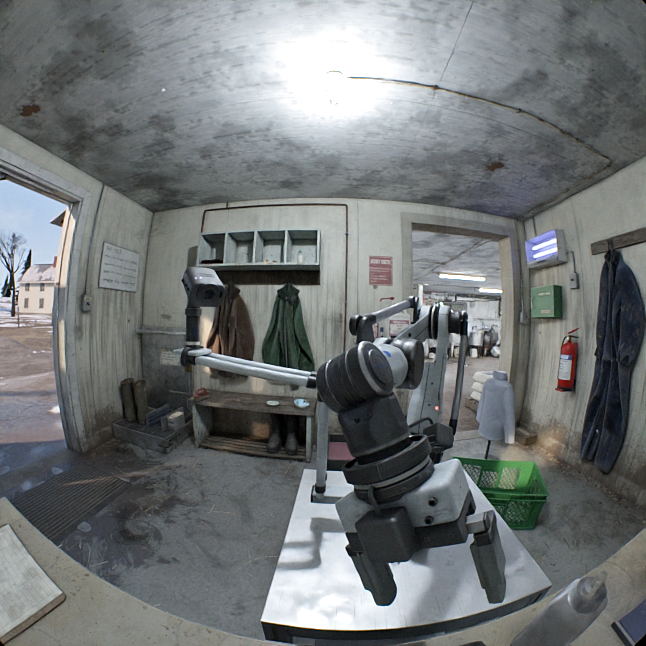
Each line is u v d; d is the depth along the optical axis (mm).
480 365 6252
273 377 441
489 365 6183
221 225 2250
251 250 2223
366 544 128
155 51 551
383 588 145
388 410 171
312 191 2077
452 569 284
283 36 610
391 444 160
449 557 316
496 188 1620
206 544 892
